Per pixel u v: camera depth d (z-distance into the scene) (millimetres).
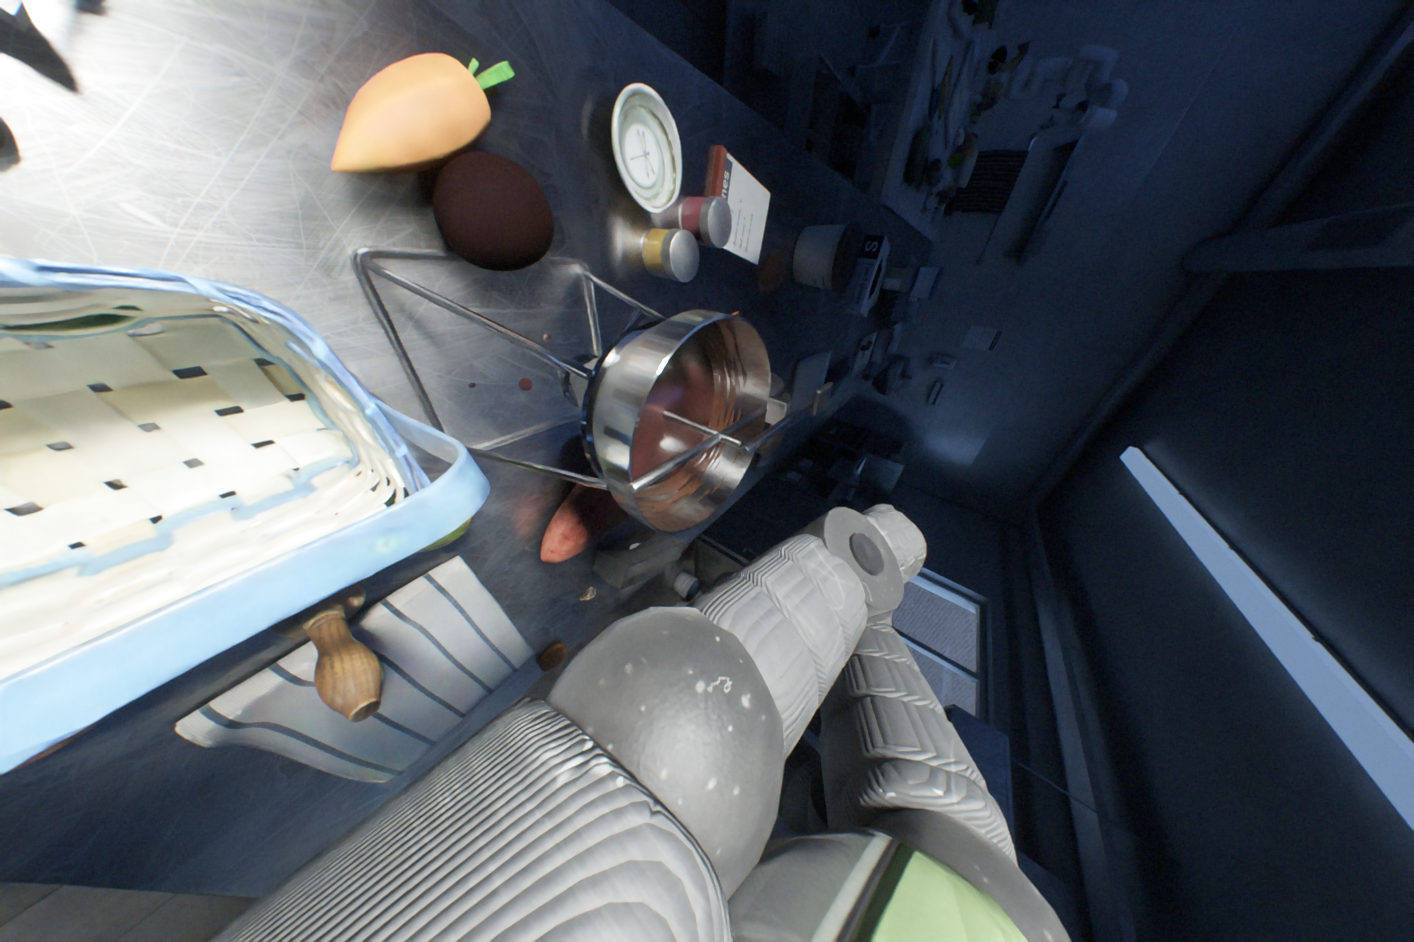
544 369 344
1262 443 1645
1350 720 980
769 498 2802
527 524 402
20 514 161
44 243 145
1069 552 2759
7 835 191
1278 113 2014
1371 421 1287
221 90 163
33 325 134
